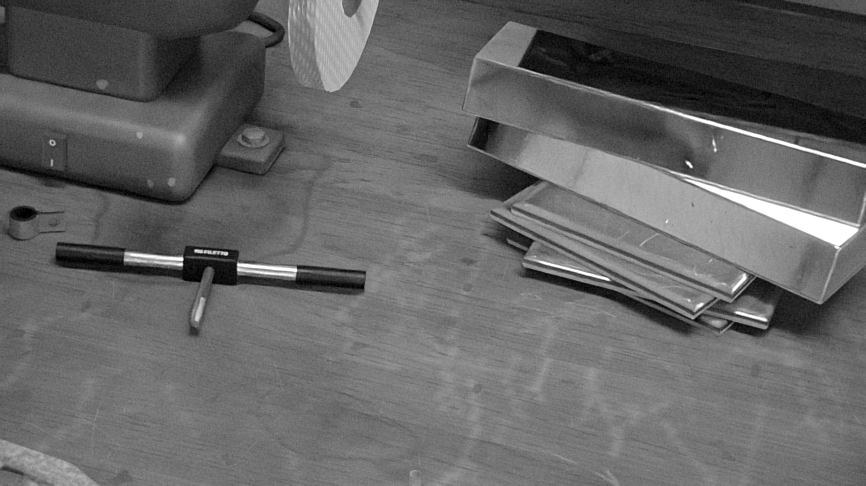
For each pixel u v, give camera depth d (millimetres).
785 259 1213
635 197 1262
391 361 1188
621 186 1267
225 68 1350
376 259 1271
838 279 1211
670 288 1223
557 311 1238
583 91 1264
